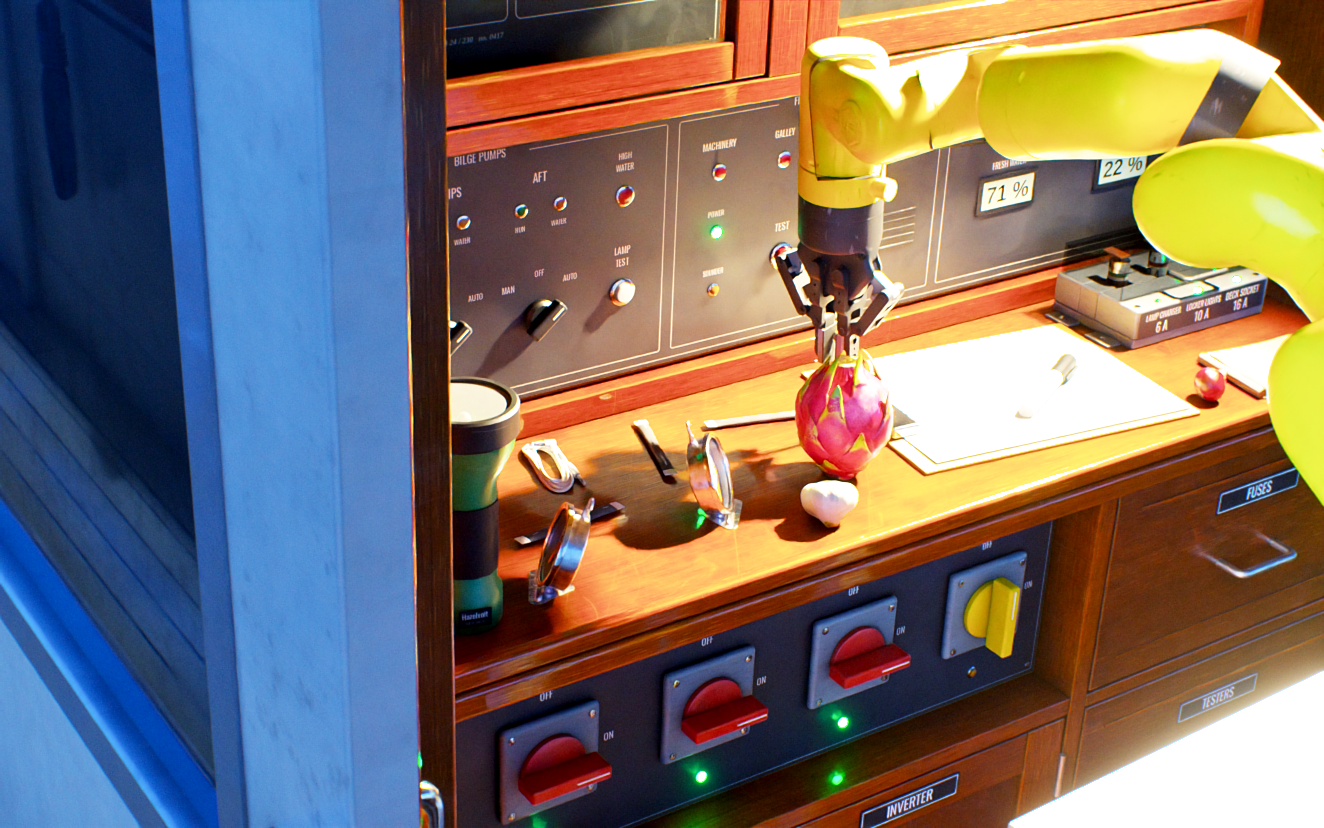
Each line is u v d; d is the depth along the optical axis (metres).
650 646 1.575
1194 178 1.310
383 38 0.720
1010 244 2.143
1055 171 2.136
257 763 0.955
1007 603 1.862
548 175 1.768
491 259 1.770
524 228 1.776
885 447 1.868
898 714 1.905
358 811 0.864
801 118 1.710
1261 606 2.096
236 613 0.929
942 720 1.925
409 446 0.800
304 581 0.842
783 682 1.791
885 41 1.864
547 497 1.758
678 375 1.930
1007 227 2.130
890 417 1.765
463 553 1.525
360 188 0.740
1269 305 2.205
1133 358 2.066
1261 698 2.172
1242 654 2.114
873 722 1.888
